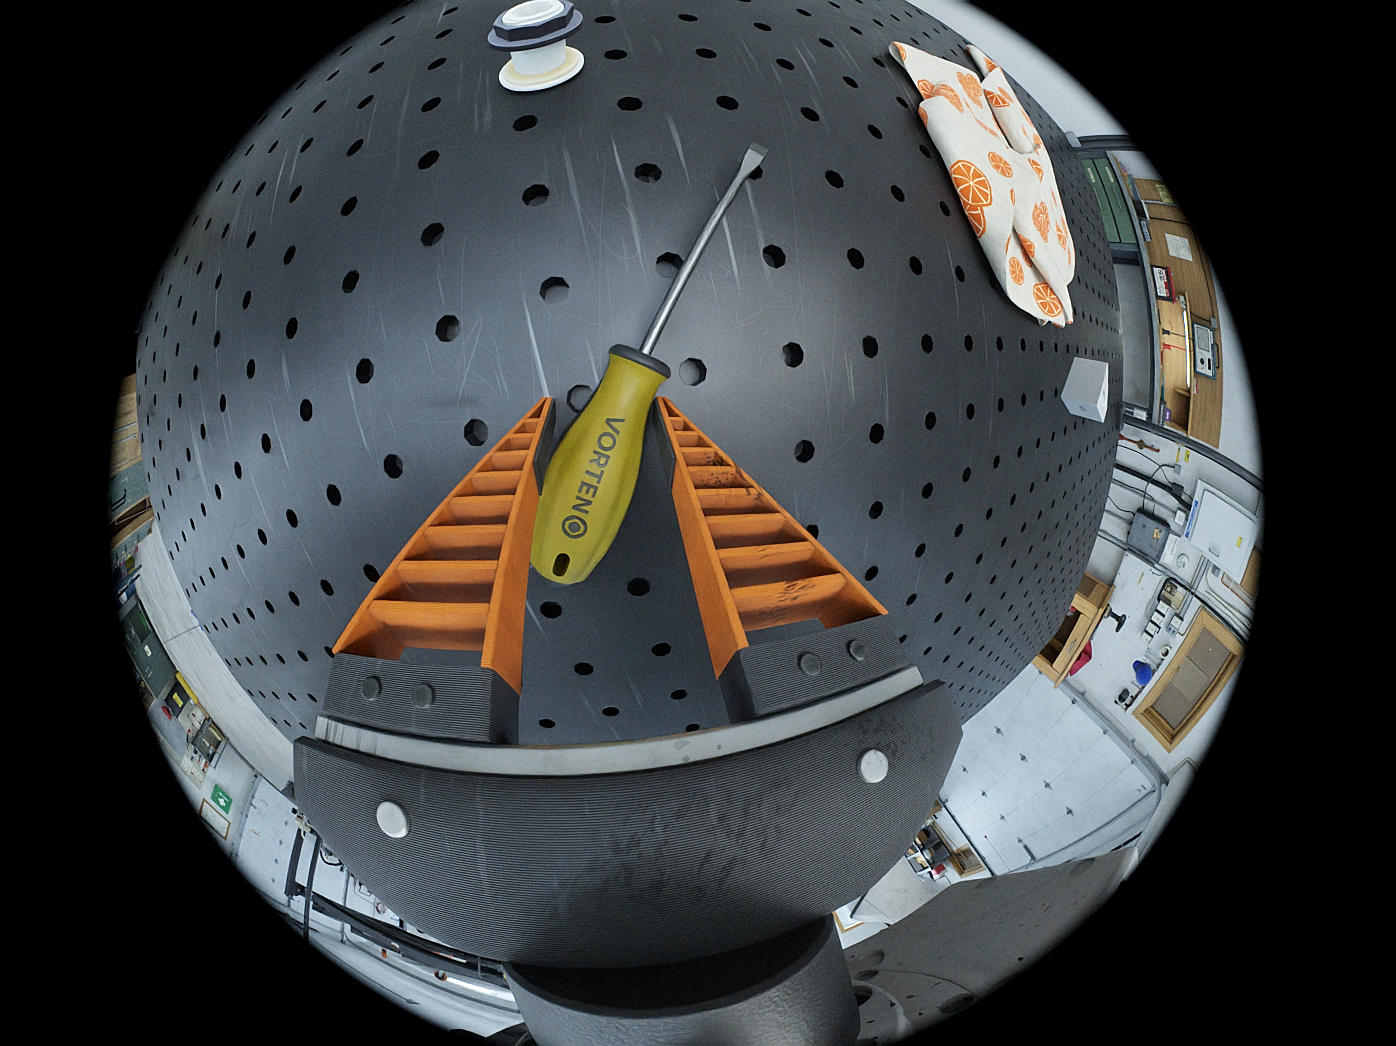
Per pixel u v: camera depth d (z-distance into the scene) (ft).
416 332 0.356
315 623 0.451
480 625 0.180
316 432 0.349
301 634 0.446
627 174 0.338
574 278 0.387
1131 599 3.084
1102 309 0.649
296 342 0.280
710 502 0.293
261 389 0.273
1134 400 2.658
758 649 0.181
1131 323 2.037
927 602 0.814
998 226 0.372
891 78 0.254
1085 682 4.337
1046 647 5.716
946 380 0.567
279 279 0.212
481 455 0.445
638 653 0.635
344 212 0.227
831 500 0.601
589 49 0.197
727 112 0.308
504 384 0.418
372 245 0.274
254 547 0.350
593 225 0.362
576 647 0.600
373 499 0.419
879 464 0.599
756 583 0.270
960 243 0.456
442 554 0.225
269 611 0.401
